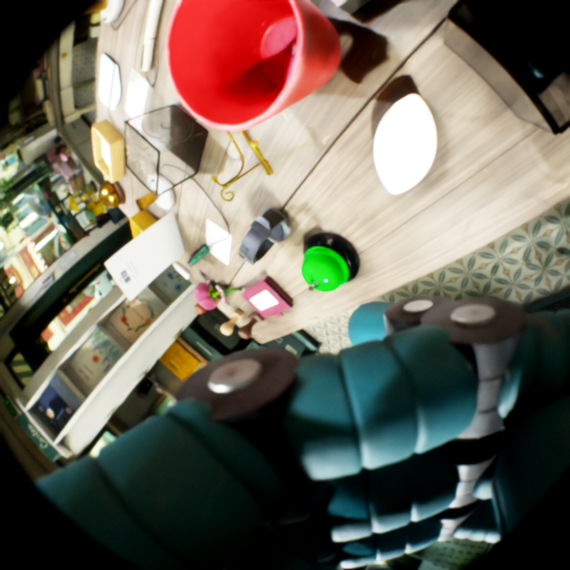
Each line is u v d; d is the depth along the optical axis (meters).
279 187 0.262
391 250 0.242
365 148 0.186
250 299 0.447
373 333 0.068
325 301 0.361
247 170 0.245
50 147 1.767
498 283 1.033
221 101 0.141
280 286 0.396
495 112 0.110
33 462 0.842
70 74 0.636
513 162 0.124
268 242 0.312
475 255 1.028
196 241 0.446
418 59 0.115
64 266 1.823
